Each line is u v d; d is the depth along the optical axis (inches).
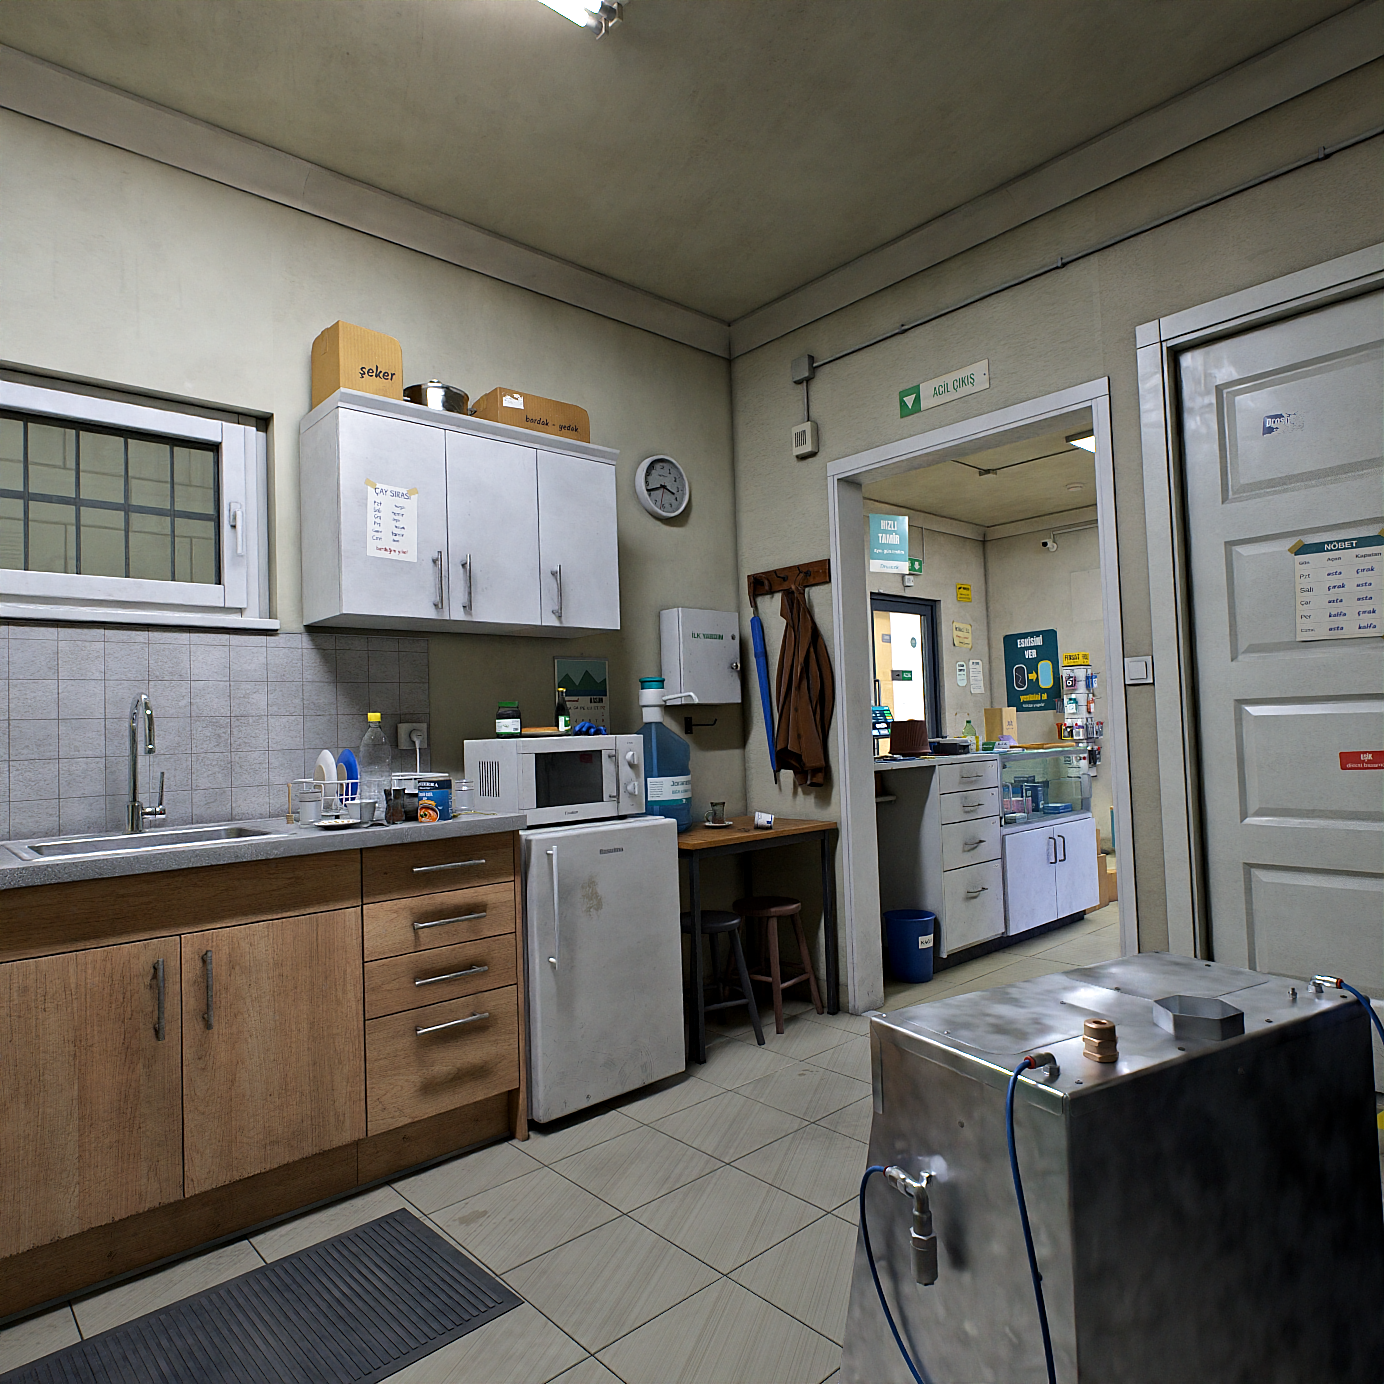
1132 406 106.93
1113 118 103.29
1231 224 99.12
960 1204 31.14
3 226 89.18
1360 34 89.47
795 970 146.17
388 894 89.48
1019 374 117.52
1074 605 300.86
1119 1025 33.22
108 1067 73.22
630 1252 76.57
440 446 106.08
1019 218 117.01
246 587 103.93
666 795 127.97
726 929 124.19
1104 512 108.96
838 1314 67.62
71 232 92.98
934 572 303.12
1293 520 96.59
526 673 126.54
